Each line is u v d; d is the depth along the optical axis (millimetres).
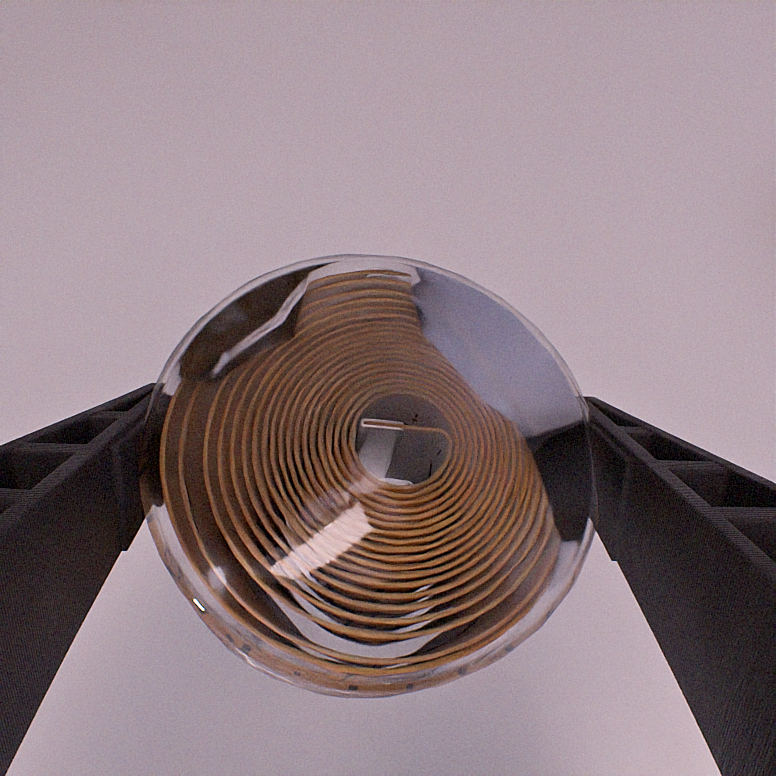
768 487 72
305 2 341
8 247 282
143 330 256
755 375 228
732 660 58
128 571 214
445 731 187
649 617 75
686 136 279
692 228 257
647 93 292
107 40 342
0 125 319
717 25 310
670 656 70
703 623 63
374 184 281
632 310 243
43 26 354
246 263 267
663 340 236
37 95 326
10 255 279
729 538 60
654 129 282
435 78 307
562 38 313
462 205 272
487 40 316
